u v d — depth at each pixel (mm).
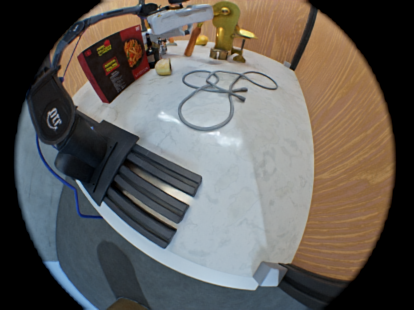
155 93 272
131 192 147
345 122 111
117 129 181
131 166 193
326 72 154
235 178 192
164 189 181
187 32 218
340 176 113
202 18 169
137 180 154
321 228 112
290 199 179
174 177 159
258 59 440
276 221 164
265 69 382
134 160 166
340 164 120
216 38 298
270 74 364
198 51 429
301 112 278
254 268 132
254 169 199
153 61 311
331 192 126
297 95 321
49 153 581
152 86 287
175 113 242
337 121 139
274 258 137
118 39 136
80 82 347
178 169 163
